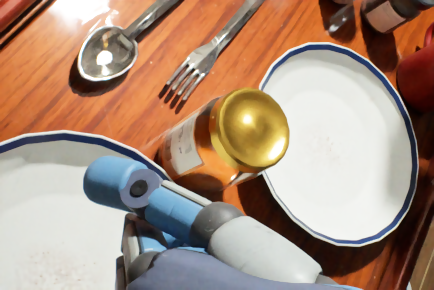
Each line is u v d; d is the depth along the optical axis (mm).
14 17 448
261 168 425
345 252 598
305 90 614
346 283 589
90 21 500
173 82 532
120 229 468
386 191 634
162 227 176
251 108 432
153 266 157
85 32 495
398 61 717
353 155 631
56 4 486
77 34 491
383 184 637
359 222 602
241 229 162
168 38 540
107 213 465
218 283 148
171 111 523
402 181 635
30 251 426
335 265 586
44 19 478
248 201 547
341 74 637
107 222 463
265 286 146
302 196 578
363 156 639
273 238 160
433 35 722
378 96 651
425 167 698
